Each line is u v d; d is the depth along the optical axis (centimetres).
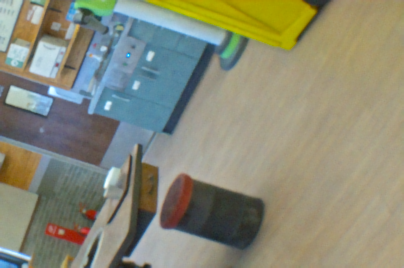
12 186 722.1
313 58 295.5
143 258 479.2
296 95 300.4
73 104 661.4
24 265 339.7
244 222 278.7
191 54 534.3
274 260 246.6
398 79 203.5
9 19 617.9
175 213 279.1
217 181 375.6
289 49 332.5
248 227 278.5
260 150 321.8
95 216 684.1
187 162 472.1
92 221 700.3
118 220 257.2
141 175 268.3
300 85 299.9
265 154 311.8
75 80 637.4
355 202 201.2
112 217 272.6
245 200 285.4
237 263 285.7
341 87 250.3
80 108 662.1
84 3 456.0
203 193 283.4
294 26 318.6
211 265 320.3
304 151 263.9
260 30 328.0
